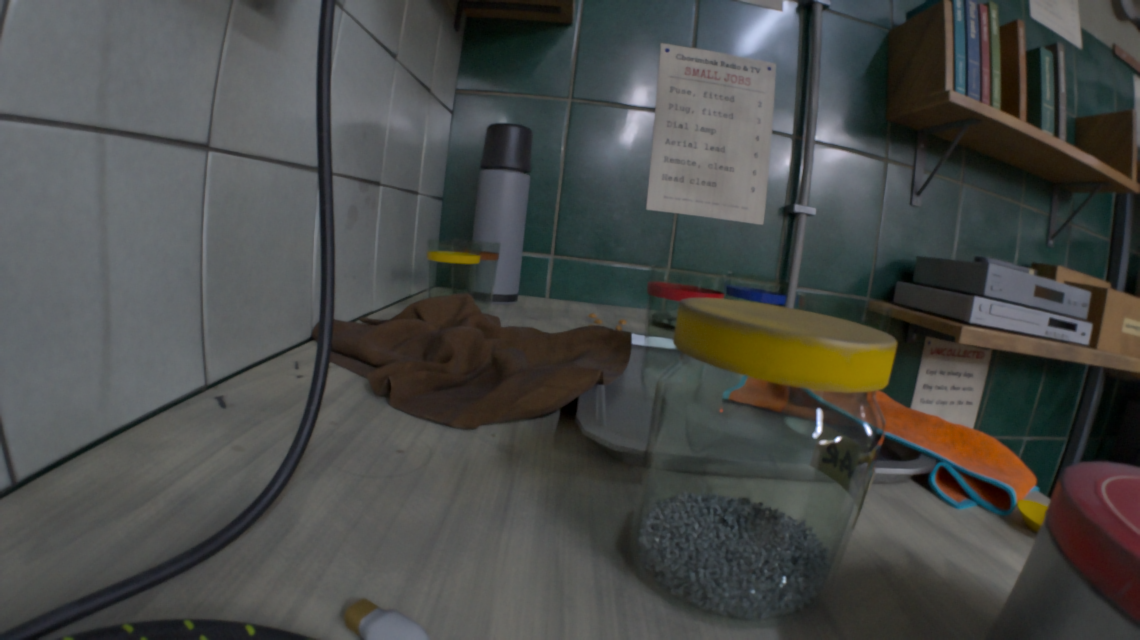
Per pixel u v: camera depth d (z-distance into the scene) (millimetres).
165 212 216
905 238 837
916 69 682
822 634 135
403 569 153
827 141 802
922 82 669
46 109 124
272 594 126
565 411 325
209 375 274
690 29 764
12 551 96
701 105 791
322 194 173
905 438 275
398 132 563
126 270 193
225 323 288
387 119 520
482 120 797
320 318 179
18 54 101
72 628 83
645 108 796
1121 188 646
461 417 276
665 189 820
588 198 825
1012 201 819
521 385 296
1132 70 729
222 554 137
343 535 164
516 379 300
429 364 322
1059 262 843
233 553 139
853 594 155
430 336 386
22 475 129
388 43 474
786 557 160
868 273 851
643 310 839
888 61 765
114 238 181
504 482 223
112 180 173
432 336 384
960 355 882
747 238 839
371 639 109
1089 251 836
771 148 807
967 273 662
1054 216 817
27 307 133
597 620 141
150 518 142
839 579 165
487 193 693
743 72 777
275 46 282
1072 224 826
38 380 141
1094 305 645
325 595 132
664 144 805
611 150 809
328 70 161
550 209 829
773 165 813
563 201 826
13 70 101
